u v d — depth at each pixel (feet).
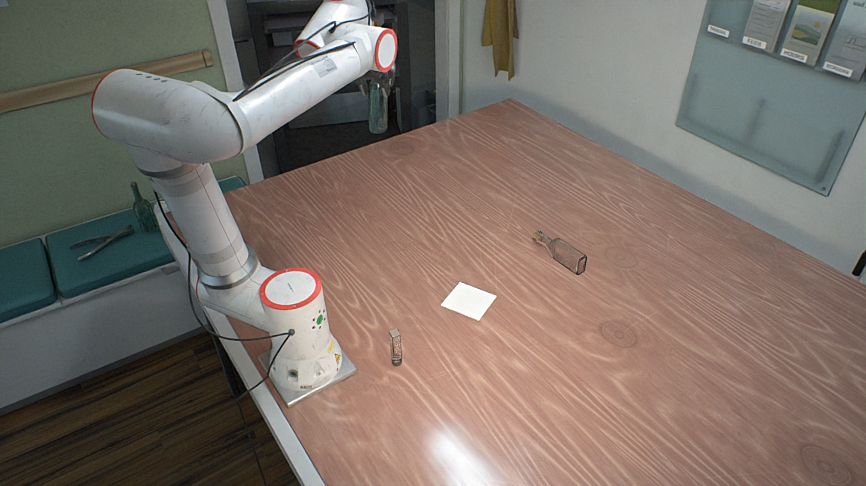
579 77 7.851
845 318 4.498
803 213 5.944
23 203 7.326
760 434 3.730
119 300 7.032
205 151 2.836
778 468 3.548
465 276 4.933
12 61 6.540
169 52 7.371
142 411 7.110
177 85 2.856
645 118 7.177
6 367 6.686
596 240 5.283
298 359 3.888
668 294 4.730
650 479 3.505
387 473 3.560
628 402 3.932
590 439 3.720
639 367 4.160
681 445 3.678
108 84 2.934
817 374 4.090
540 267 5.008
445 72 9.891
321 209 5.719
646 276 4.901
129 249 7.052
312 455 3.661
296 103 3.131
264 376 4.146
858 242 5.595
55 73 6.820
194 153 2.839
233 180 8.222
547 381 4.076
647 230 5.386
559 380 4.082
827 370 4.115
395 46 3.835
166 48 7.329
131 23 6.985
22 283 6.601
